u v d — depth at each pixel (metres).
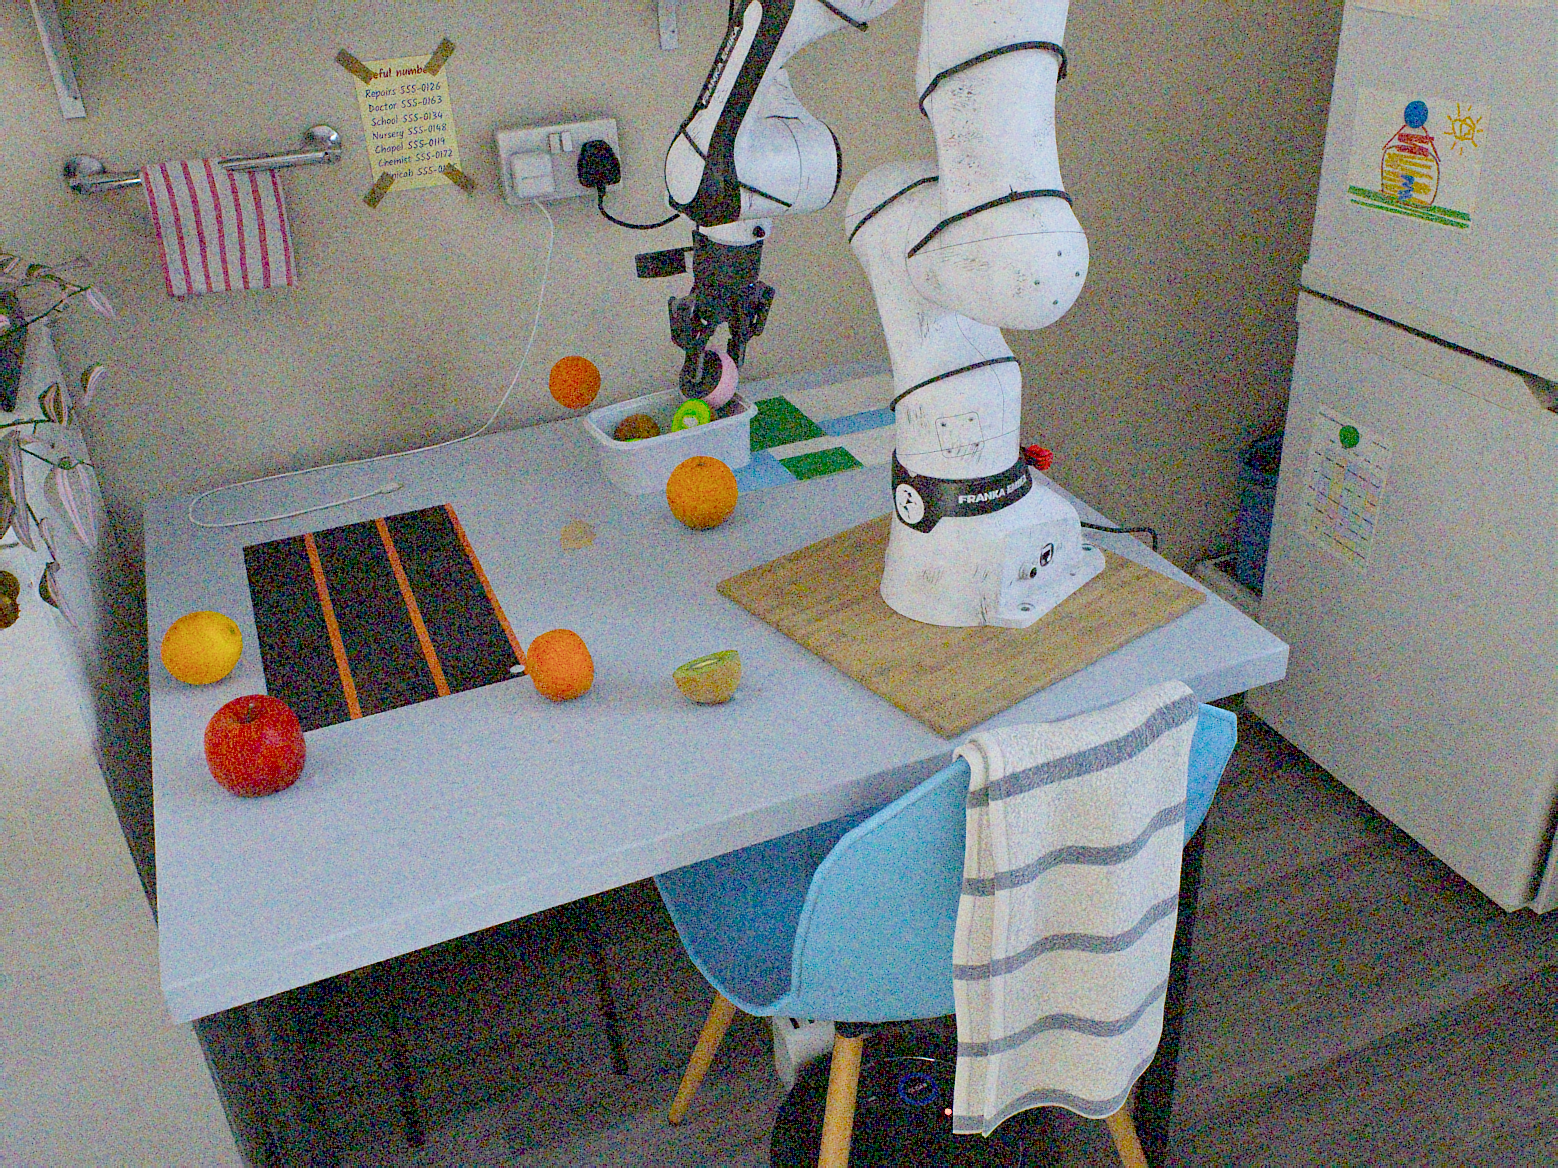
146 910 1.311
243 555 1.480
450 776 1.124
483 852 1.040
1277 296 2.290
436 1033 1.867
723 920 1.371
